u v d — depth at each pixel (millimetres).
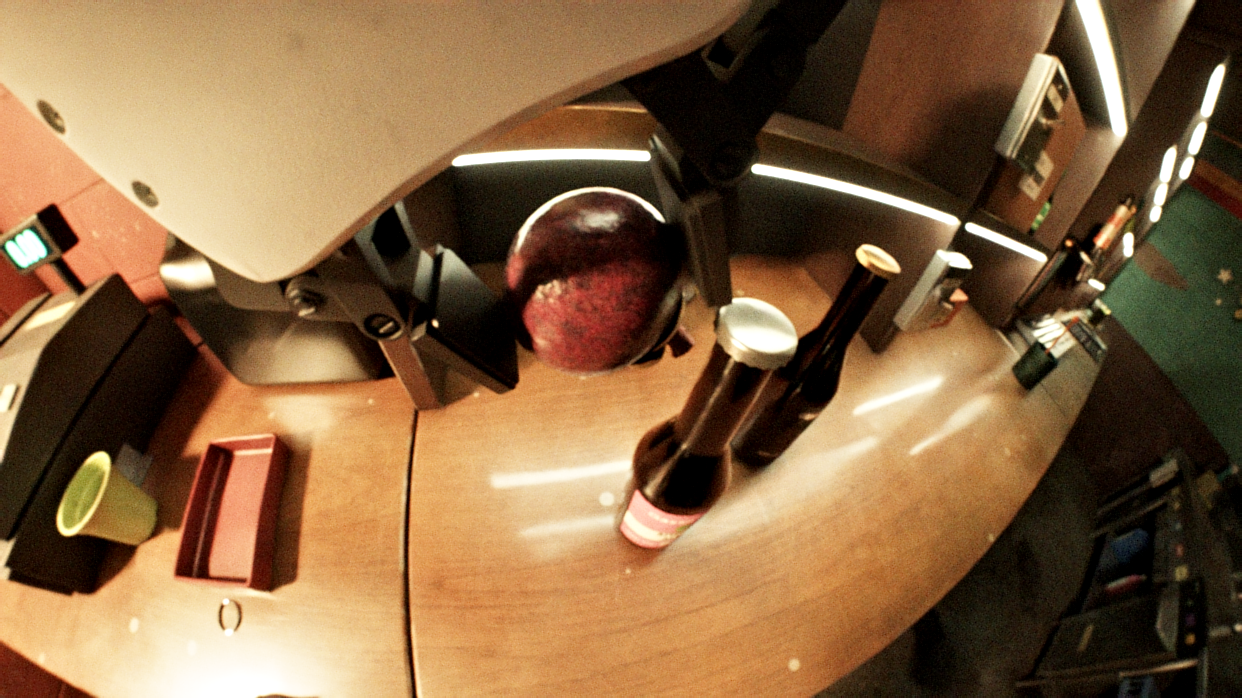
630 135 183
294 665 129
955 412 403
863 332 489
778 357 107
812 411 247
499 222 467
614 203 88
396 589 203
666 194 80
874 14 294
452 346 79
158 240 250
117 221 183
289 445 261
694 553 263
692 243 75
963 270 320
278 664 123
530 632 204
